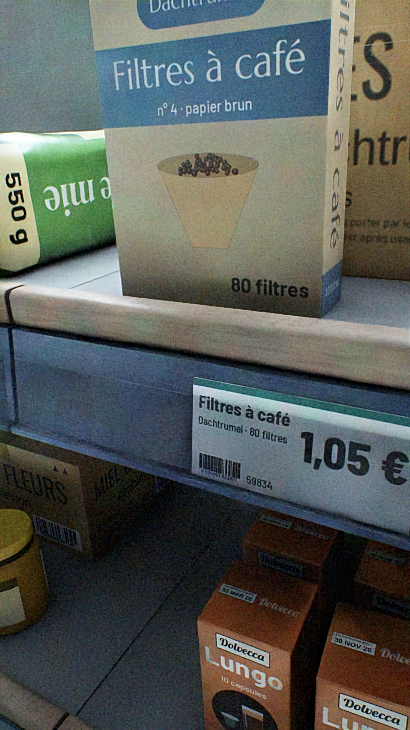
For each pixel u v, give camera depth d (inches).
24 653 22.48
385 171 14.51
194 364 12.03
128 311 12.57
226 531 28.57
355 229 15.42
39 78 32.70
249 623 16.54
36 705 19.83
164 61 12.10
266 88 11.34
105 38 12.52
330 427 10.72
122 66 12.58
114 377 13.26
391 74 13.65
